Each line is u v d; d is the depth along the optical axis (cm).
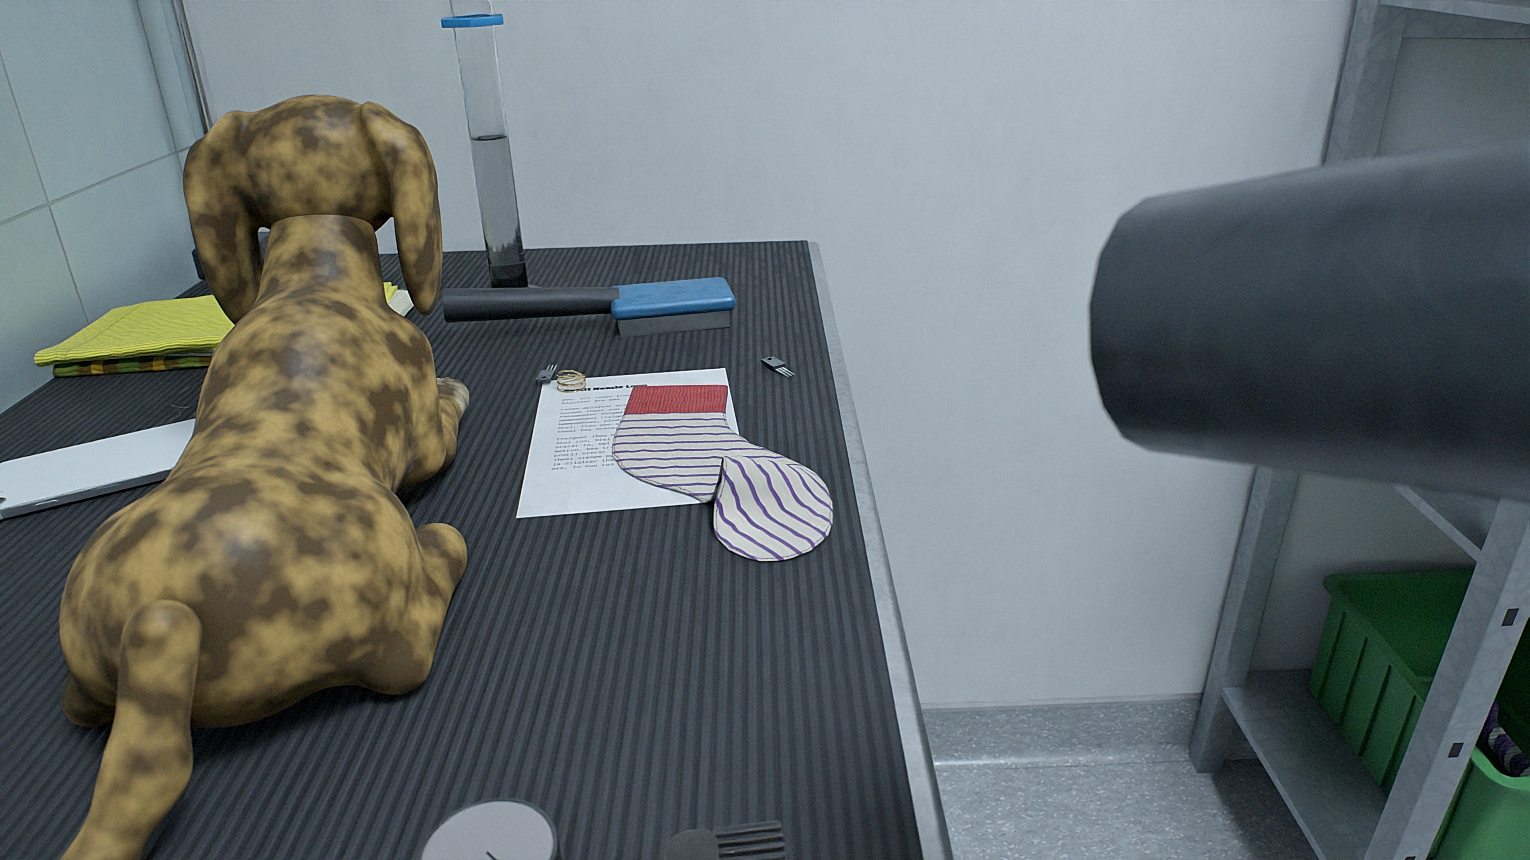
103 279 82.5
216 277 51.6
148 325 75.2
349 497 39.5
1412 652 127.1
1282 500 116.4
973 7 95.8
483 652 42.2
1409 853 91.9
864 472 56.2
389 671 38.5
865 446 117.8
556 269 90.4
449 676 40.9
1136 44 97.4
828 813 34.0
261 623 34.3
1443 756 86.1
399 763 36.5
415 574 41.2
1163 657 133.1
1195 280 19.2
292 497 37.4
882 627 43.7
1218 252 18.9
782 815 34.0
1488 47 97.6
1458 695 83.1
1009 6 95.8
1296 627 131.1
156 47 90.5
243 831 33.7
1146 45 97.5
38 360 69.5
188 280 95.4
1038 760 139.7
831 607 44.4
